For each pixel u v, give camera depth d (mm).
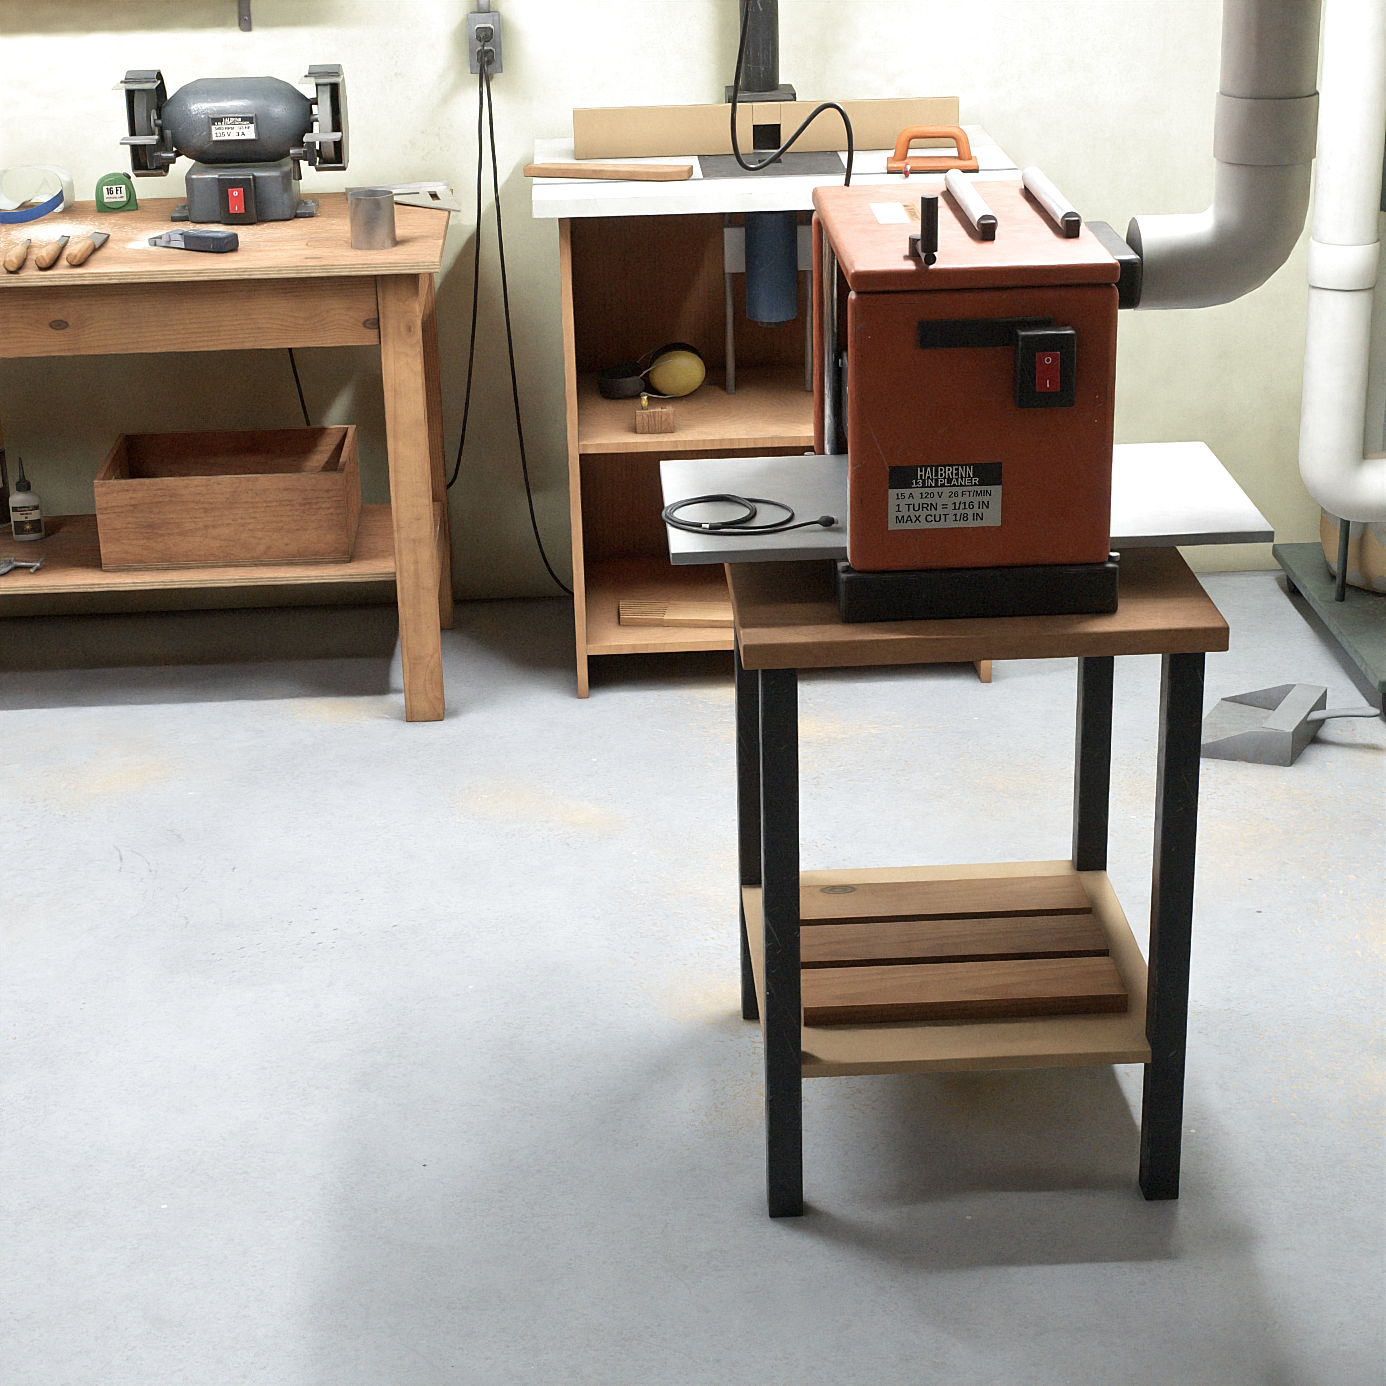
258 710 4663
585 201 4303
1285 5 2858
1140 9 4825
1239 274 2966
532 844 4120
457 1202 3182
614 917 3879
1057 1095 3381
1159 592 2972
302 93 4810
